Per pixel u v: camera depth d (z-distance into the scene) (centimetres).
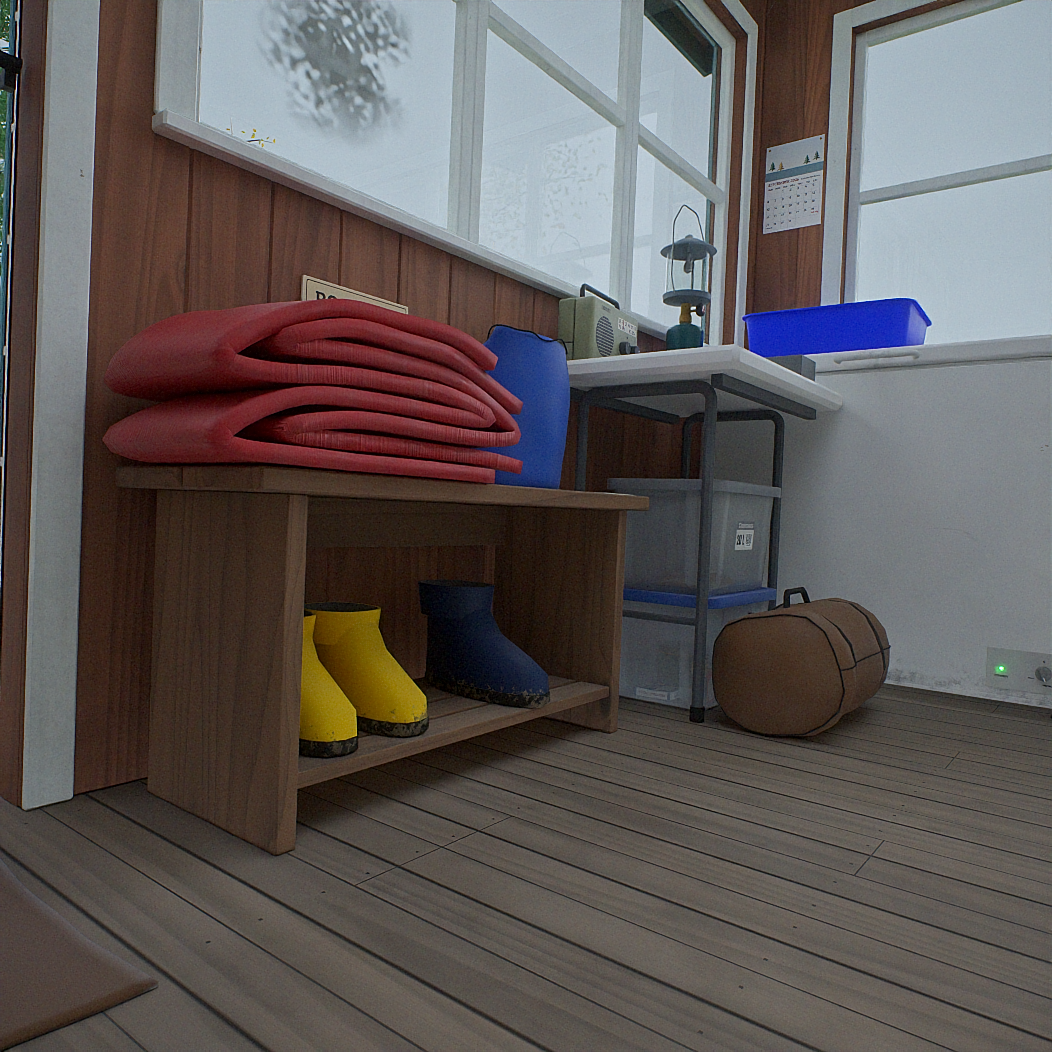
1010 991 71.4
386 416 98.6
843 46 263.2
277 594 92.8
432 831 101.7
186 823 100.8
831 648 146.2
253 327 85.2
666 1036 63.3
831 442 202.7
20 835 95.2
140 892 82.8
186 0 114.1
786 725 150.0
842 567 200.6
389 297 148.6
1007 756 146.1
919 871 95.7
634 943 77.0
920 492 189.8
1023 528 176.9
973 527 182.9
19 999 63.5
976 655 182.2
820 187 268.4
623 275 220.8
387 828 102.0
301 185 129.4
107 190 107.9
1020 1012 68.3
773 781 126.8
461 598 138.0
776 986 70.8
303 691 103.8
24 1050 58.6
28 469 102.5
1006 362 179.6
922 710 180.3
